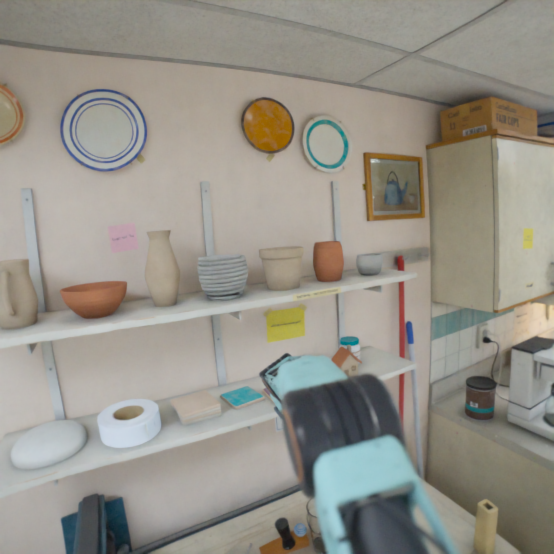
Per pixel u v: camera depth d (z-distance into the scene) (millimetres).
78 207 923
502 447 1304
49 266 899
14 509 888
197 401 961
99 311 782
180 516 1110
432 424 1623
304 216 1249
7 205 842
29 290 746
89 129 909
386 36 926
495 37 932
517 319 1961
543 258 1440
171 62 1003
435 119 1531
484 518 876
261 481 1246
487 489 1374
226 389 1109
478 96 1437
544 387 1350
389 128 1405
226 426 892
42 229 885
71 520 927
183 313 824
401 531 242
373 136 1369
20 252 863
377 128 1376
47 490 922
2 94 804
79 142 898
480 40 947
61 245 909
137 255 1005
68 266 921
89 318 793
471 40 947
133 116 952
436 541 230
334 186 1281
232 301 910
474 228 1348
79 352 946
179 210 1052
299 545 958
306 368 438
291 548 942
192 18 788
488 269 1311
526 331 2026
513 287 1334
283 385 426
